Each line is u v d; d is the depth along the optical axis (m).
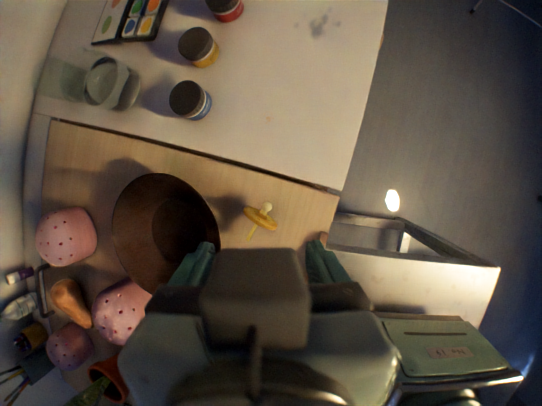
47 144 0.376
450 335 0.289
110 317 0.286
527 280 0.919
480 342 0.262
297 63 0.290
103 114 0.344
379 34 0.267
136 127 0.337
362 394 0.062
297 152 0.306
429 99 0.920
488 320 0.986
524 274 0.921
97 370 0.345
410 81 0.924
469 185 0.936
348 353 0.064
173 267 0.347
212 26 0.299
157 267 0.342
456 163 0.936
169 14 0.306
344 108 0.289
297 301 0.062
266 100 0.303
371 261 0.424
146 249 0.345
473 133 0.901
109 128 0.346
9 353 0.384
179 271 0.134
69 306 0.356
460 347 0.258
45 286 0.433
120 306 0.299
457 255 0.507
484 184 0.921
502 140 0.874
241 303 0.061
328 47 0.281
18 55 0.296
